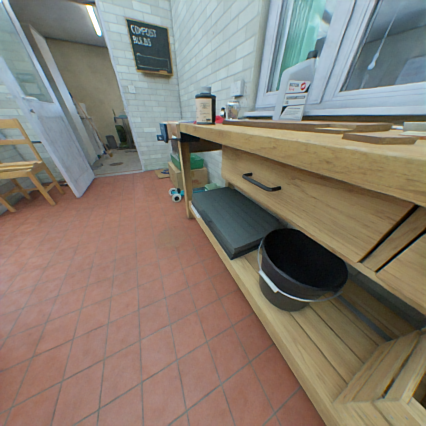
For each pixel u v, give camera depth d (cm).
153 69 212.9
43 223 143.1
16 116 182.3
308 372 45.6
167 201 182.6
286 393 56.2
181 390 56.6
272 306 61.5
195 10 142.0
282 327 55.4
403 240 19.5
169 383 58.0
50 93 176.8
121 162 334.0
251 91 105.1
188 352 65.7
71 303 82.4
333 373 45.5
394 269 19.9
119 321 75.4
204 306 81.8
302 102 67.6
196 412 52.4
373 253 22.6
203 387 57.3
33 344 67.5
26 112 133.4
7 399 54.4
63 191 195.7
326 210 26.0
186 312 79.2
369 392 33.6
